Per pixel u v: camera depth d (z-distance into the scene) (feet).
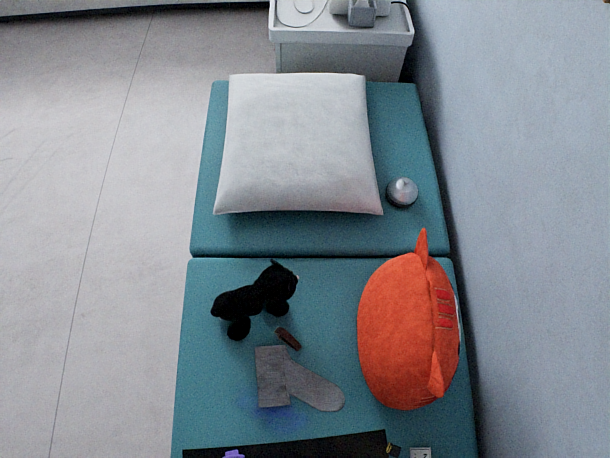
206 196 3.704
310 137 3.555
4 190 6.305
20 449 4.594
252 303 2.944
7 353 5.126
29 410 4.810
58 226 6.022
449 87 3.847
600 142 1.841
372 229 3.584
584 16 1.891
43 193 6.287
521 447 2.472
